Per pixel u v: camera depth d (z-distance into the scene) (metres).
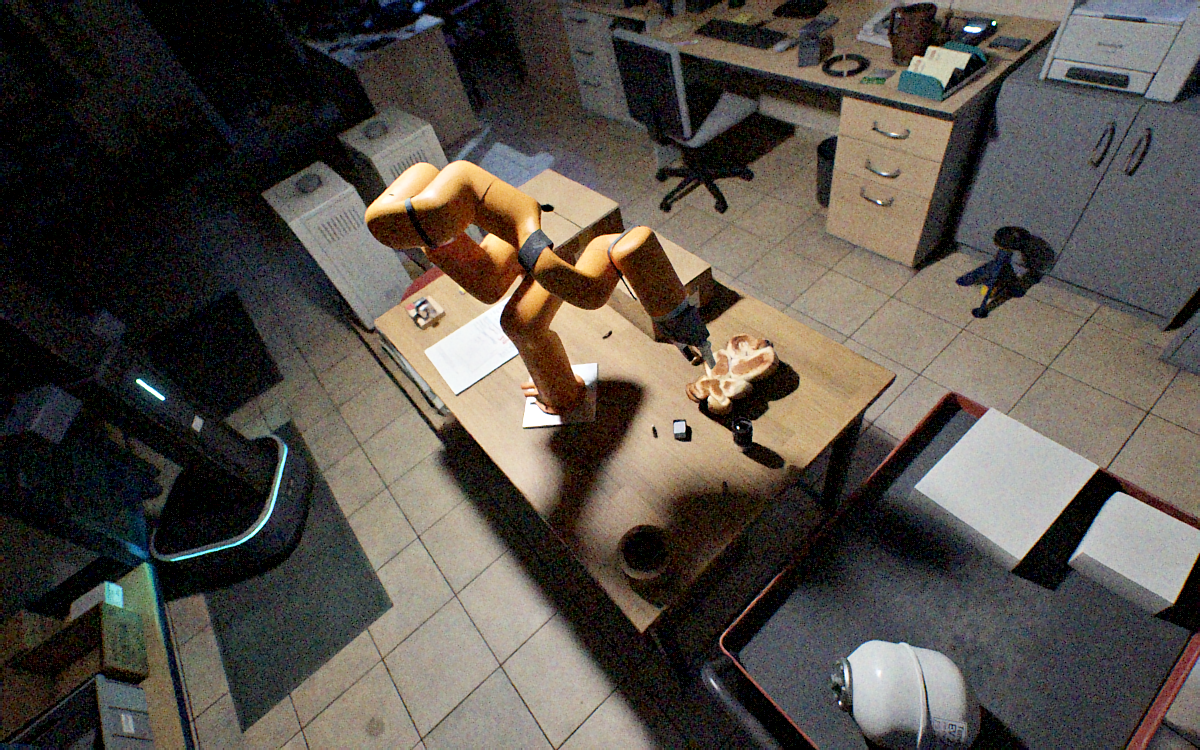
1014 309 2.174
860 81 2.054
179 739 1.614
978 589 0.900
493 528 2.054
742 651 0.916
